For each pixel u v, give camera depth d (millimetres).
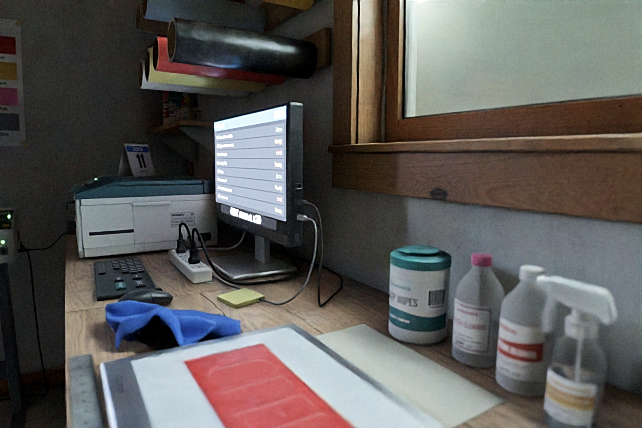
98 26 2119
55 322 2166
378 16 1047
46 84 2029
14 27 1927
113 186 1305
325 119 1178
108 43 2153
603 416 496
